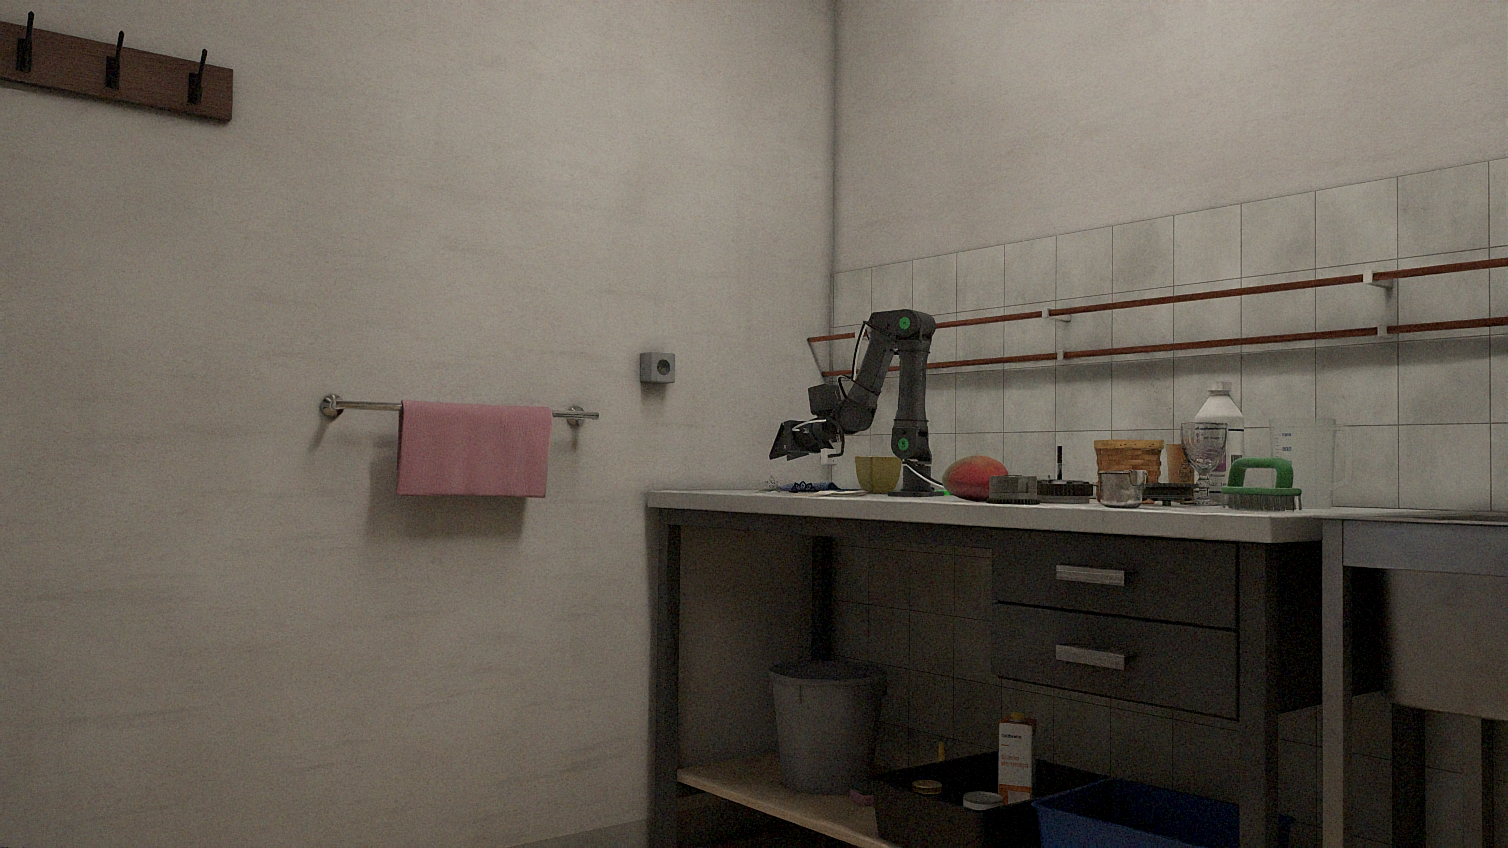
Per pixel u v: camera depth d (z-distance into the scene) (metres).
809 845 3.063
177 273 2.290
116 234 2.226
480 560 2.674
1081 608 1.970
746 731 3.140
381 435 2.537
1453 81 2.118
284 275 2.416
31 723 2.127
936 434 3.028
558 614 2.796
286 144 2.423
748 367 3.165
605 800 2.867
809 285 3.305
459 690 2.638
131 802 2.225
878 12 3.248
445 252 2.634
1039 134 2.817
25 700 2.122
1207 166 2.480
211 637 2.318
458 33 2.662
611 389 2.897
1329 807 1.707
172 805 2.269
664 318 2.998
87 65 2.182
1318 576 1.921
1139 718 2.555
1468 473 2.073
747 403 3.161
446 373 2.631
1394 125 2.194
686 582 3.027
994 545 2.114
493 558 2.694
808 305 3.302
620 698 2.898
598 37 2.891
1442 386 2.109
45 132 2.156
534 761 2.750
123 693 2.220
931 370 3.048
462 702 2.642
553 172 2.807
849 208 3.313
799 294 3.281
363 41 2.526
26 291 2.133
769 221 3.219
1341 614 1.703
